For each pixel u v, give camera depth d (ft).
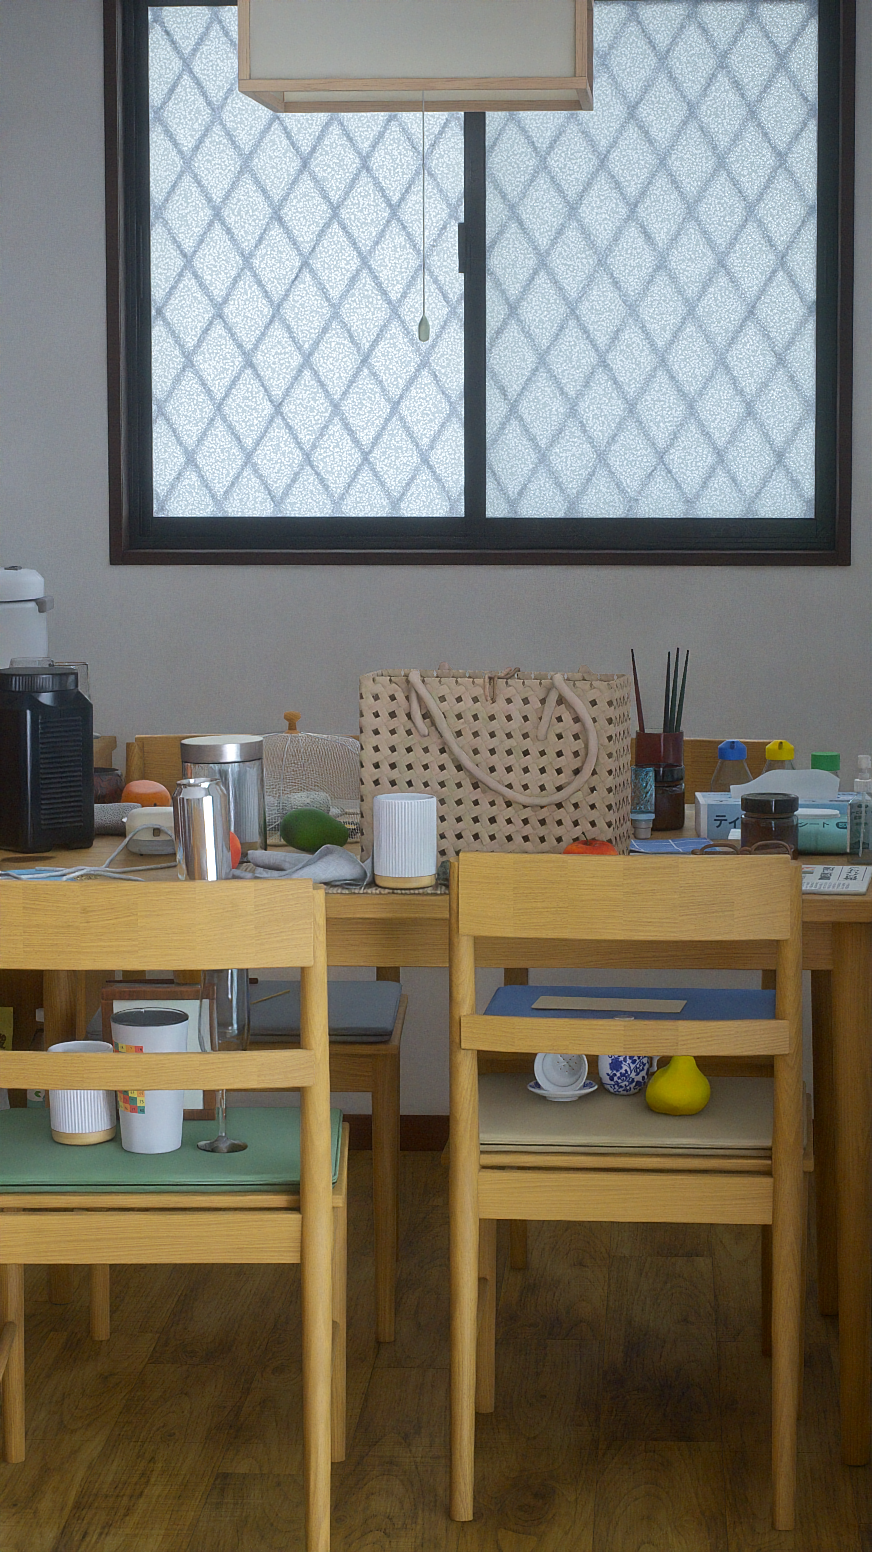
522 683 14.720
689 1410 15.045
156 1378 15.534
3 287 19.527
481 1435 14.710
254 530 19.967
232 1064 12.743
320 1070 12.820
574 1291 16.949
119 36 19.404
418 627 19.599
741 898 13.186
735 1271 17.303
